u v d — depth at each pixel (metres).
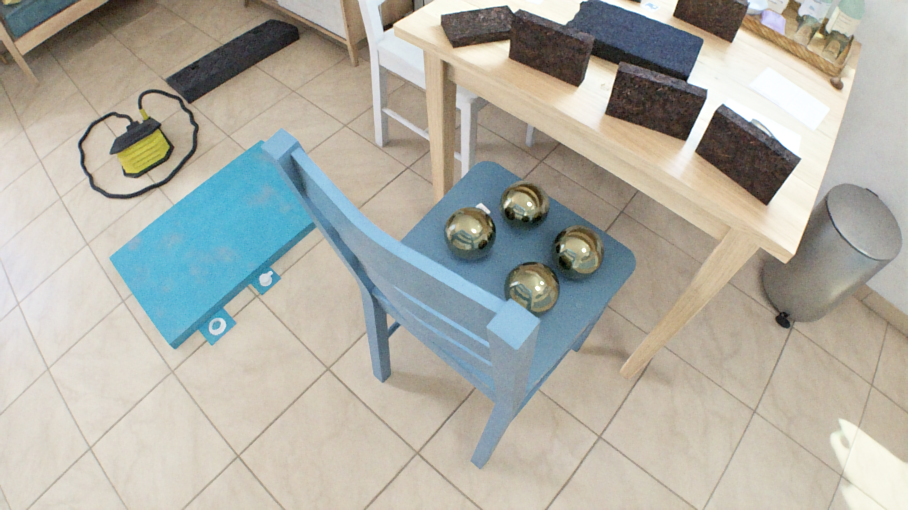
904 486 1.044
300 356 1.324
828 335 1.324
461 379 1.289
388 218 1.581
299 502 1.110
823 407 1.200
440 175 1.252
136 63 2.127
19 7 1.816
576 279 0.928
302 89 1.951
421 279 0.484
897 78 0.934
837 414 1.185
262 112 1.882
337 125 1.825
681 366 1.293
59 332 1.348
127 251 1.471
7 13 1.798
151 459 1.151
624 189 1.644
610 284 0.921
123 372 1.284
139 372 1.286
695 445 1.170
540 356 0.845
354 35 1.860
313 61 2.057
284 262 1.492
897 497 1.031
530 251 0.964
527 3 0.950
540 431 1.209
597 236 0.875
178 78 1.965
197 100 1.939
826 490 1.071
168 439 1.184
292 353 1.329
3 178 1.735
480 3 0.949
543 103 0.781
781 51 0.890
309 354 1.328
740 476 1.116
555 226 0.996
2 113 1.992
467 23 0.870
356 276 0.863
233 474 1.142
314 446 1.189
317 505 1.108
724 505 1.079
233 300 1.419
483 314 0.460
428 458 1.175
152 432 1.192
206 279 1.414
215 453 1.170
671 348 1.324
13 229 1.579
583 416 1.227
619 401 1.246
